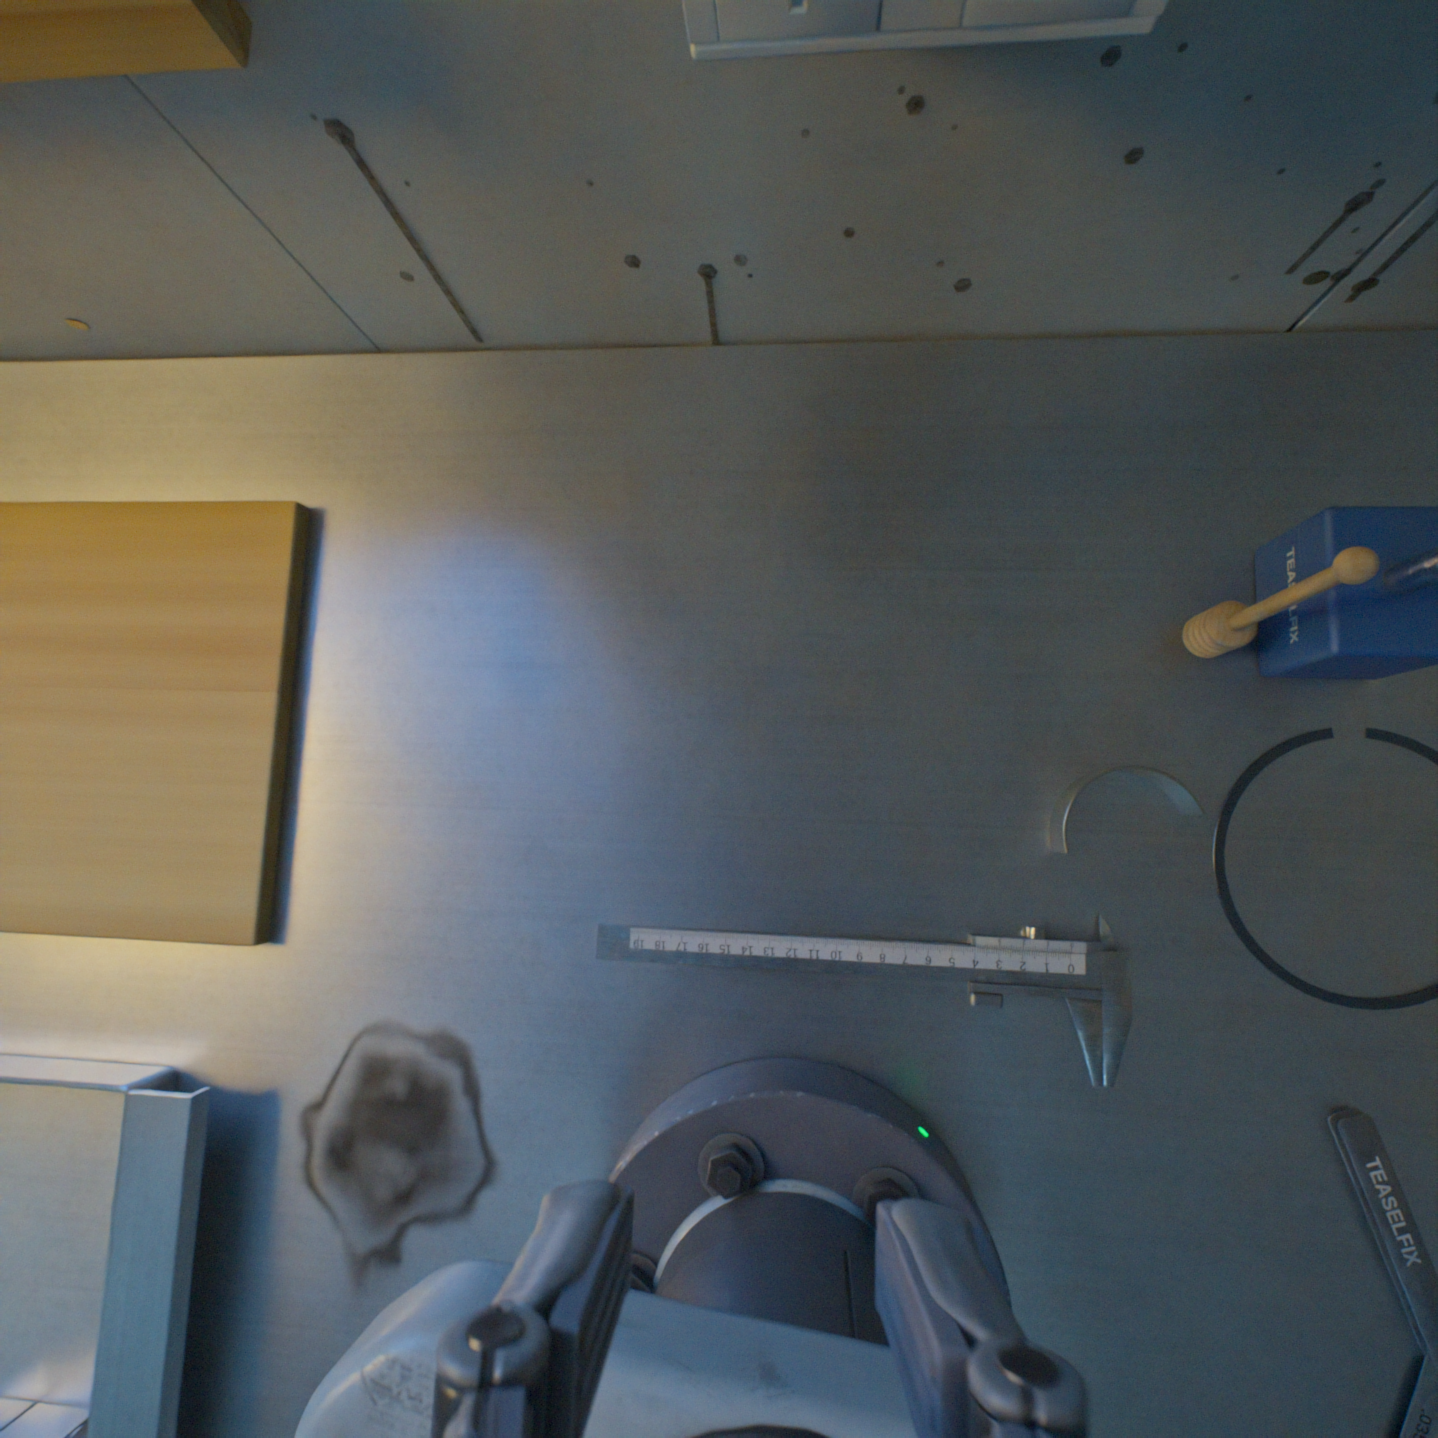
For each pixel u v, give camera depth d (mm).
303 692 416
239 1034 400
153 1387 355
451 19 253
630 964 384
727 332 413
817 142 294
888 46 211
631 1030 381
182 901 397
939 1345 92
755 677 393
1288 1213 344
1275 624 356
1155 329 397
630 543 407
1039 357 397
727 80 270
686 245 350
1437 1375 329
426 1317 202
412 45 262
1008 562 387
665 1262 319
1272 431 381
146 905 399
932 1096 364
